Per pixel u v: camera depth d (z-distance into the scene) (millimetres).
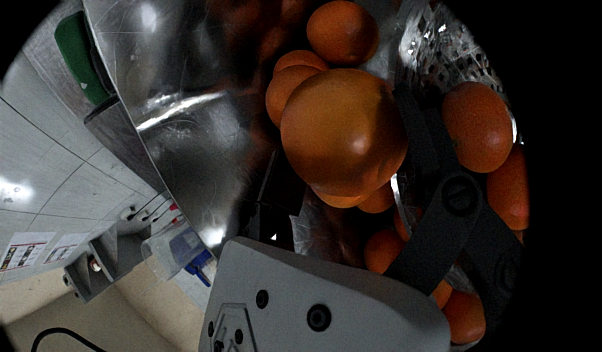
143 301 1935
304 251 157
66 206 261
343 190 64
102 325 969
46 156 117
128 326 1394
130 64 55
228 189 138
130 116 96
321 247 166
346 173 54
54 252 299
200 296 2297
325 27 65
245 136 150
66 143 151
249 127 153
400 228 127
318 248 164
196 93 126
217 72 119
